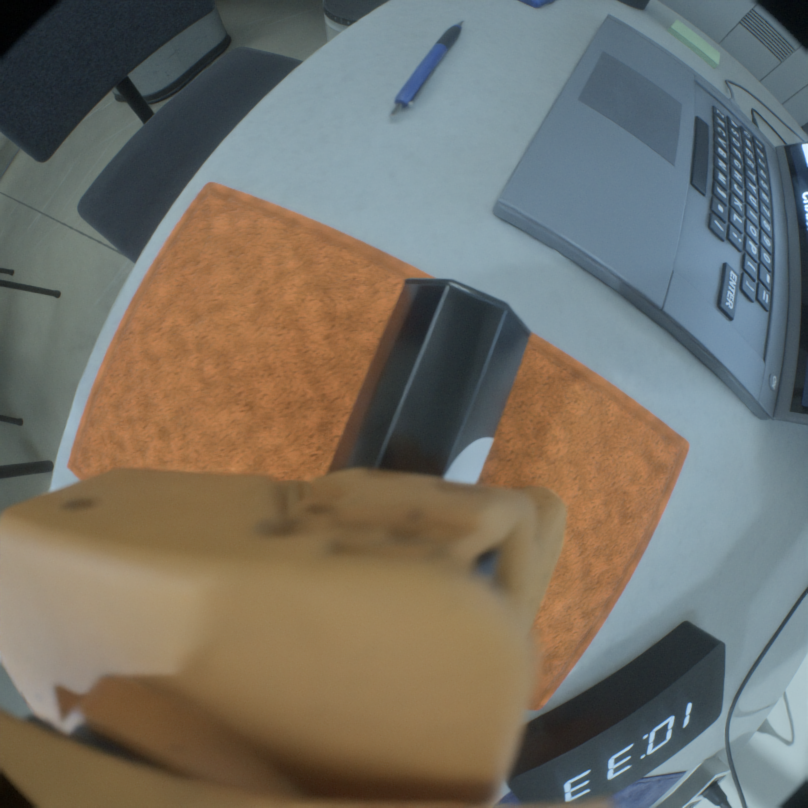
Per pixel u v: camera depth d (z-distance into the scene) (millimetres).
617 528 180
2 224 840
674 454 183
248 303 171
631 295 177
